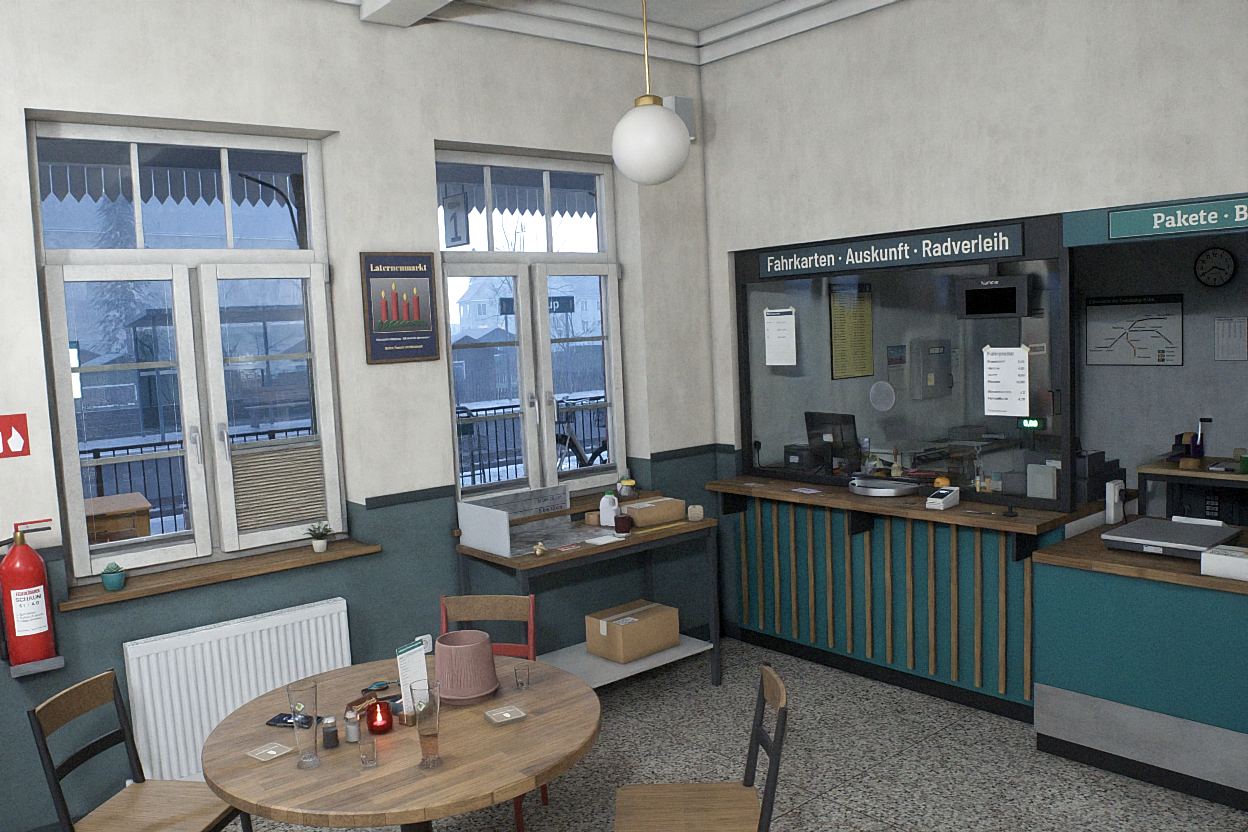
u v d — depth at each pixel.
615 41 4.972
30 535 3.411
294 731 2.666
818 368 6.144
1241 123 3.361
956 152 4.249
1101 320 7.274
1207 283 6.657
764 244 5.163
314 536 4.138
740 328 5.424
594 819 3.602
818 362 6.141
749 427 5.483
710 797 2.781
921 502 4.470
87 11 3.449
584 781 3.916
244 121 3.835
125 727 2.999
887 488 4.791
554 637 4.918
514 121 4.642
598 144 4.968
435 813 2.217
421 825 2.726
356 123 4.137
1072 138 3.844
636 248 5.200
